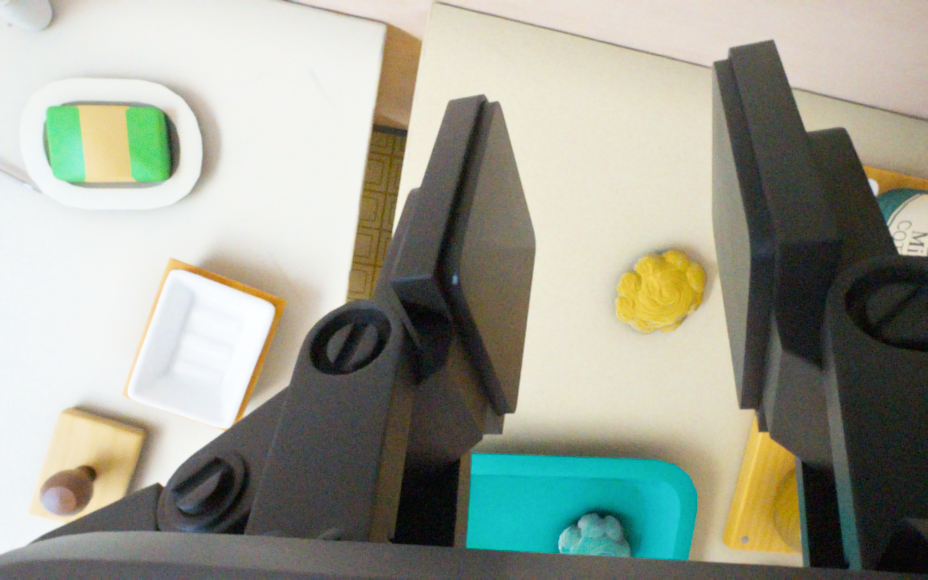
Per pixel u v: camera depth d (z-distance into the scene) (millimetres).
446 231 71
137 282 527
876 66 427
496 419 85
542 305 504
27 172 498
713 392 544
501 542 534
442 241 69
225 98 511
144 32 493
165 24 494
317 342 69
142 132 479
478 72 462
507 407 85
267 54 510
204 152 517
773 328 61
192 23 497
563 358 515
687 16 398
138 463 556
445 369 68
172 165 506
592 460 498
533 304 503
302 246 543
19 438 535
